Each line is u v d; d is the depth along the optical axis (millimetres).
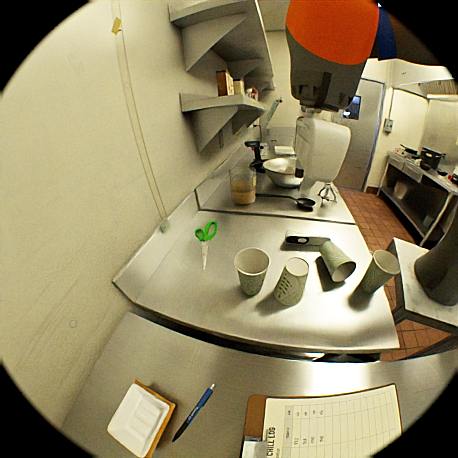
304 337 301
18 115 103
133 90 307
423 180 1325
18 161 126
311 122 158
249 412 195
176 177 578
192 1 343
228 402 214
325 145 159
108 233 330
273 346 314
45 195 182
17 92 86
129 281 384
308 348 283
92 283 288
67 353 200
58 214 211
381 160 2197
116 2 137
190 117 592
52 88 137
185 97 516
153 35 283
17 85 81
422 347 651
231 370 264
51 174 186
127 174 363
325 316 331
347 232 552
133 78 293
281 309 363
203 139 654
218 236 598
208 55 602
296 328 321
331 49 112
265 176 1033
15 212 134
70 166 219
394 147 1968
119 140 317
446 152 1174
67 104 175
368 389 180
